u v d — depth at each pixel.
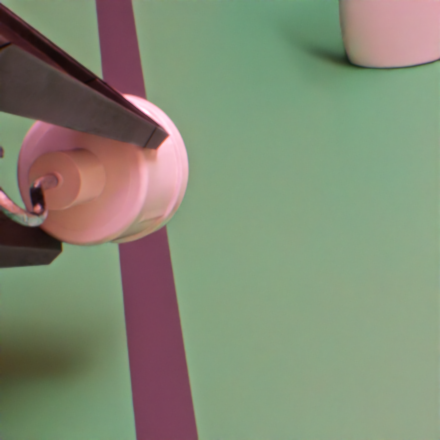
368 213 0.514
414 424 0.411
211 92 0.605
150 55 0.641
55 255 0.408
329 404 0.421
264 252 0.495
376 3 0.598
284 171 0.543
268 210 0.519
